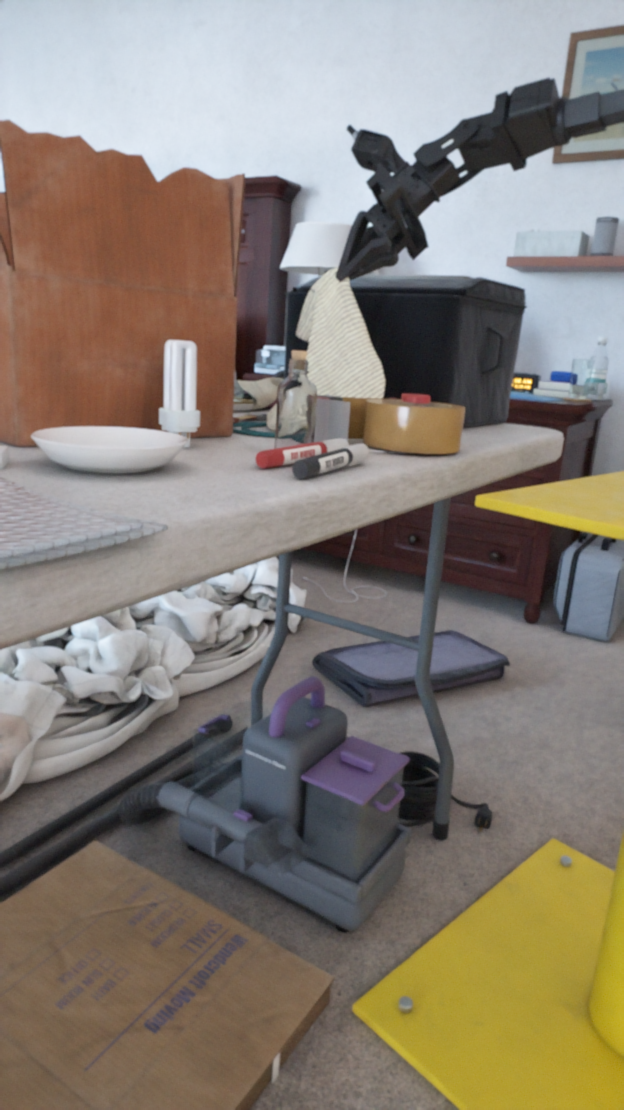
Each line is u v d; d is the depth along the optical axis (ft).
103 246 2.283
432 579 4.014
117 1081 2.729
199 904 3.585
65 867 3.772
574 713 6.099
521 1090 2.916
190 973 3.201
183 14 11.053
